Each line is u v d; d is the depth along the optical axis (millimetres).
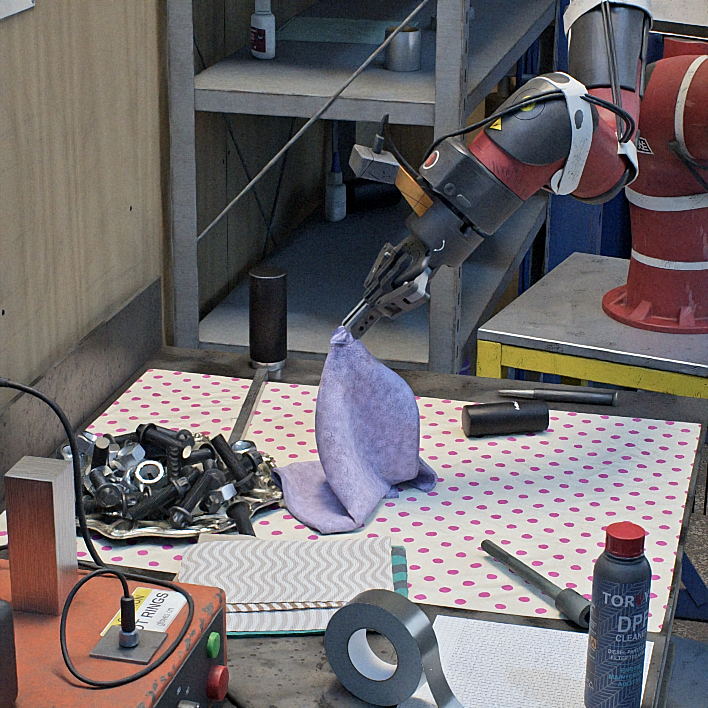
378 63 2621
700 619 3648
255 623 1752
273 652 1719
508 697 1646
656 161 2474
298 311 2704
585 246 3451
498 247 3017
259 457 2065
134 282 2465
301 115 2434
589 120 1899
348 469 1972
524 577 1838
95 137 2280
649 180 2503
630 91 2038
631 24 2050
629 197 2554
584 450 2174
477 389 2360
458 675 1682
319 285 2821
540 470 2118
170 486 1952
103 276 2352
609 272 2792
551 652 1723
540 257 3357
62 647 1456
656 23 2491
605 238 4473
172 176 2506
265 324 2389
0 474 2015
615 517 2001
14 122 2041
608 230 4464
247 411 2242
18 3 2015
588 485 2080
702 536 4017
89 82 2244
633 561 1564
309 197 3306
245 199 2924
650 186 2508
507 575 1869
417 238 1931
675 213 2515
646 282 2566
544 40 3222
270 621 1755
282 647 1728
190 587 1604
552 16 3142
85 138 2249
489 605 1808
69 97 2187
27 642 1509
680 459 2151
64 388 2173
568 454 2162
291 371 2415
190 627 1537
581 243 3451
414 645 1590
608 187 2001
